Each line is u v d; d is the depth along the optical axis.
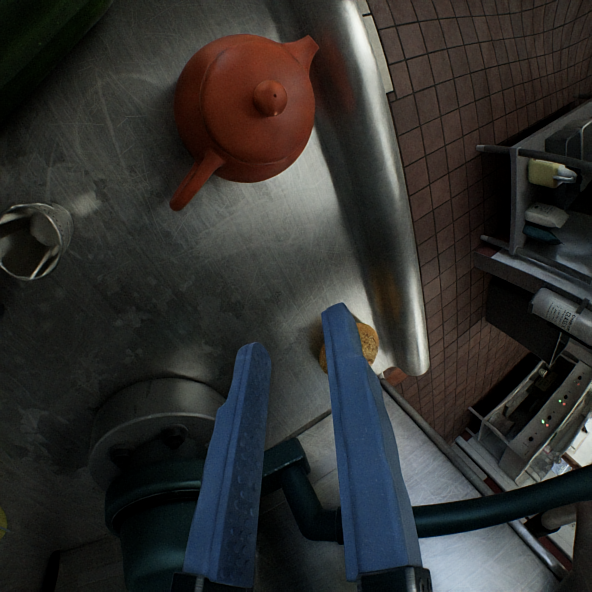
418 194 1.385
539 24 1.196
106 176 0.176
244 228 0.229
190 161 0.193
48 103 0.141
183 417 0.227
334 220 0.258
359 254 0.285
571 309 1.138
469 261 1.792
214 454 0.095
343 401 0.084
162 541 0.153
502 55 1.207
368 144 0.200
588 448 6.840
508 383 3.312
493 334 2.425
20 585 0.258
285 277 0.264
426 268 1.643
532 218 1.375
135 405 0.224
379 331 0.349
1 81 0.097
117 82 0.153
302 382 0.335
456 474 0.260
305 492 0.223
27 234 0.158
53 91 0.139
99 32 0.133
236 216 0.223
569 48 1.378
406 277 0.270
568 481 0.146
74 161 0.163
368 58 0.168
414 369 0.356
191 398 0.246
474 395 2.895
